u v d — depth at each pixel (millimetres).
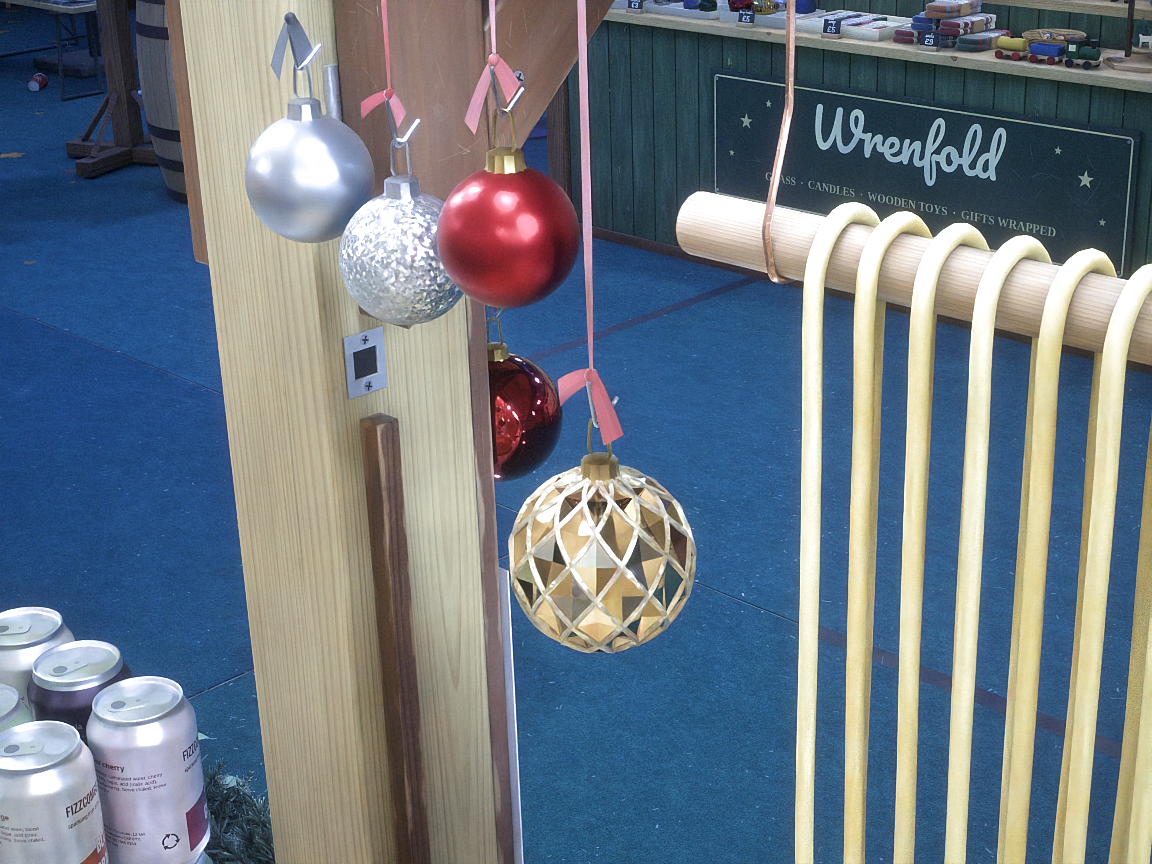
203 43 953
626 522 754
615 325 5586
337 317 957
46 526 4358
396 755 1055
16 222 6920
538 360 5319
